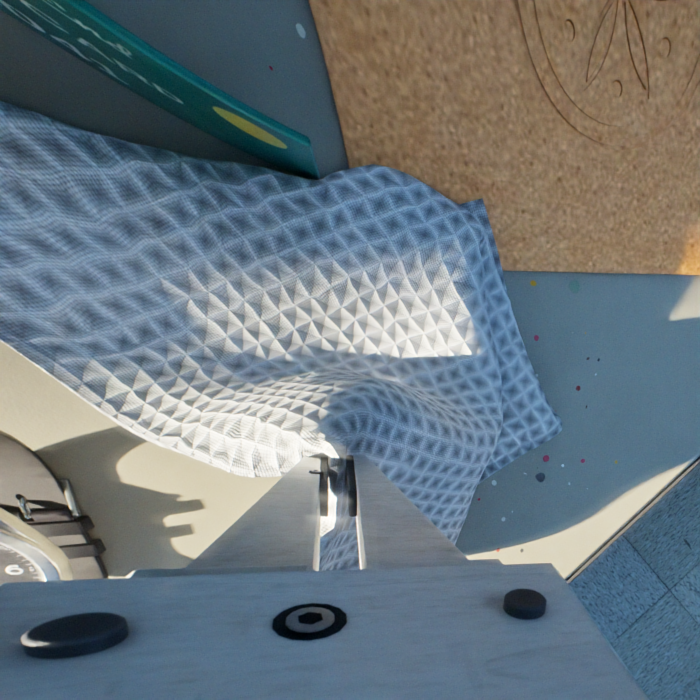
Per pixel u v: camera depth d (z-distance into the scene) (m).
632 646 1.541
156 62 0.173
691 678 1.654
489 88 0.235
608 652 0.075
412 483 0.228
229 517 0.260
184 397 0.205
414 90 0.228
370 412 0.189
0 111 0.199
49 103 0.211
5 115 0.199
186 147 0.218
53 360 0.202
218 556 0.105
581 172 0.255
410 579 0.085
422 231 0.222
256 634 0.068
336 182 0.217
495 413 0.255
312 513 0.131
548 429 0.281
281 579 0.080
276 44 0.218
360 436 0.186
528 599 0.081
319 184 0.216
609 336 0.288
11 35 0.207
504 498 0.300
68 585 0.073
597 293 0.279
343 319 0.233
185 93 0.185
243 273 0.217
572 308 0.278
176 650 0.064
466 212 0.229
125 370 0.207
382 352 0.243
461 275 0.228
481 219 0.246
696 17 0.253
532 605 0.080
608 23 0.243
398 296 0.230
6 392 0.227
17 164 0.199
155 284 0.212
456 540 0.285
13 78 0.209
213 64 0.215
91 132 0.204
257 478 0.258
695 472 1.415
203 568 0.094
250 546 0.110
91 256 0.206
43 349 0.202
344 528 0.209
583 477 0.311
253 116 0.178
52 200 0.202
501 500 0.299
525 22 0.234
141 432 0.192
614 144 0.256
